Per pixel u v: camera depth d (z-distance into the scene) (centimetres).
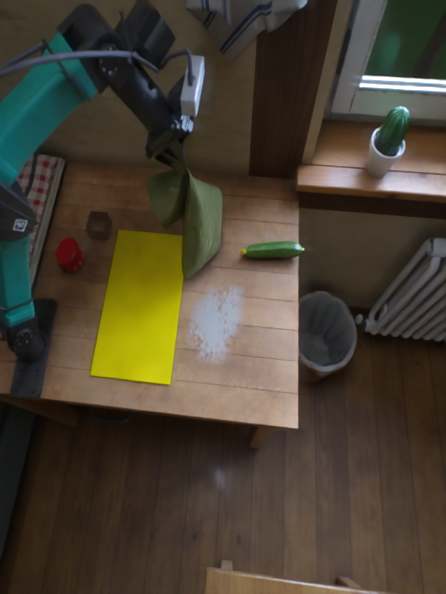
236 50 71.6
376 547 139.6
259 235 93.3
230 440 154.1
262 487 147.6
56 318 86.3
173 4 66.0
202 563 138.8
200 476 149.4
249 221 94.8
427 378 161.6
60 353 83.3
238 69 75.0
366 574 136.6
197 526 143.1
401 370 163.1
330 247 124.5
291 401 78.6
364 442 152.8
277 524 142.9
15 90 48.3
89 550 140.9
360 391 160.2
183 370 81.4
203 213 76.4
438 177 91.9
